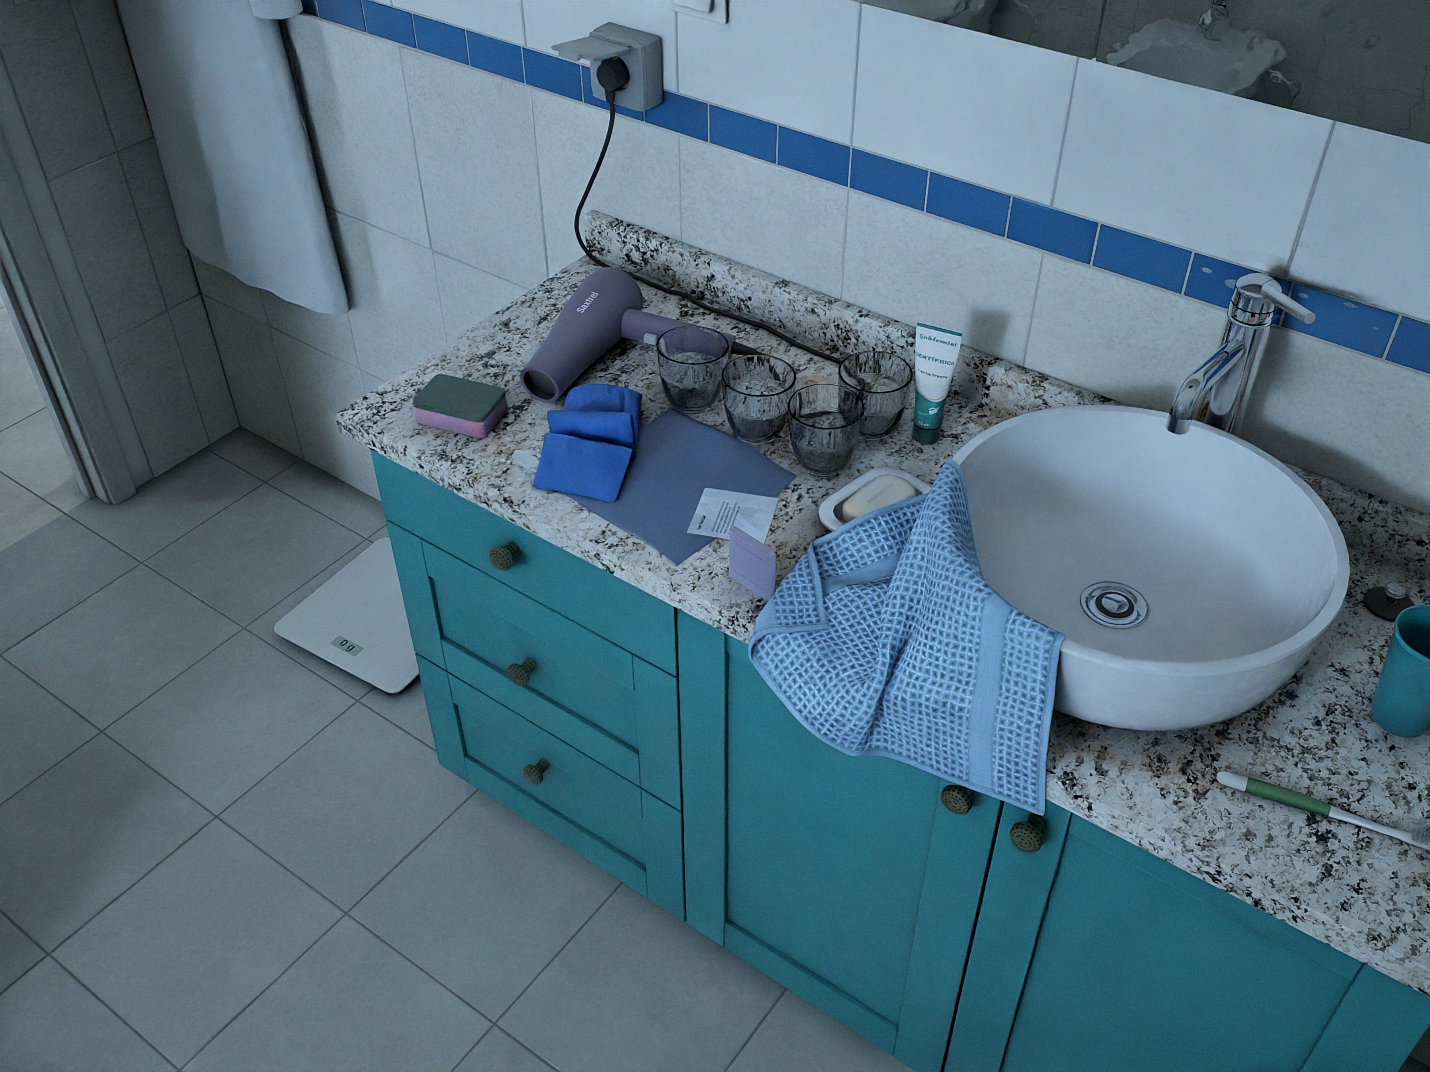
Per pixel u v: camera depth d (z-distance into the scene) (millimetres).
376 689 2334
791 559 1417
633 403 1584
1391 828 1152
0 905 2012
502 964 1936
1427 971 1059
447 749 2031
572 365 1616
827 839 1546
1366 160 1229
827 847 1556
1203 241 1365
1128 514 1424
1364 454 1387
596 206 1868
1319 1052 1232
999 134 1437
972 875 1403
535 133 1862
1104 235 1428
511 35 1786
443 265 2153
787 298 1718
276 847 2088
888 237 1599
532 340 1731
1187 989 1306
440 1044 1845
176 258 2605
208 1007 1887
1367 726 1244
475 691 1866
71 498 2724
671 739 1619
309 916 1996
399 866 2062
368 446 1608
